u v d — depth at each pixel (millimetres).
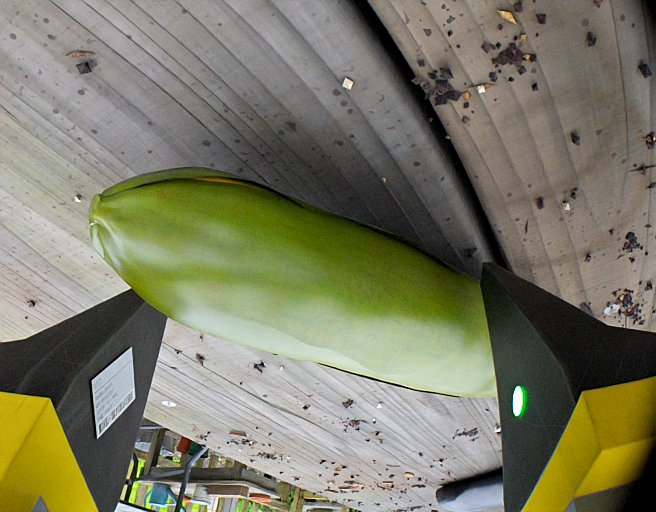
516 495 63
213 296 98
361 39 88
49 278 197
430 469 293
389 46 98
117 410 100
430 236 123
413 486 335
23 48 113
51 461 77
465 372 110
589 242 101
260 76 102
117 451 100
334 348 104
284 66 98
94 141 132
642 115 66
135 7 97
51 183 150
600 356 52
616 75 64
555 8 63
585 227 98
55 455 78
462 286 108
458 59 82
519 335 75
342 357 107
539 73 75
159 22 99
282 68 99
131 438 107
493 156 95
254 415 264
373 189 117
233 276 95
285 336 102
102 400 94
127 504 1729
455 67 83
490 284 96
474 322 105
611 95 68
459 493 295
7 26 109
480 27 74
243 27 94
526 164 93
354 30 87
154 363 121
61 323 109
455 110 91
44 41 110
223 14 93
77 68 111
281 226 98
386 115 99
